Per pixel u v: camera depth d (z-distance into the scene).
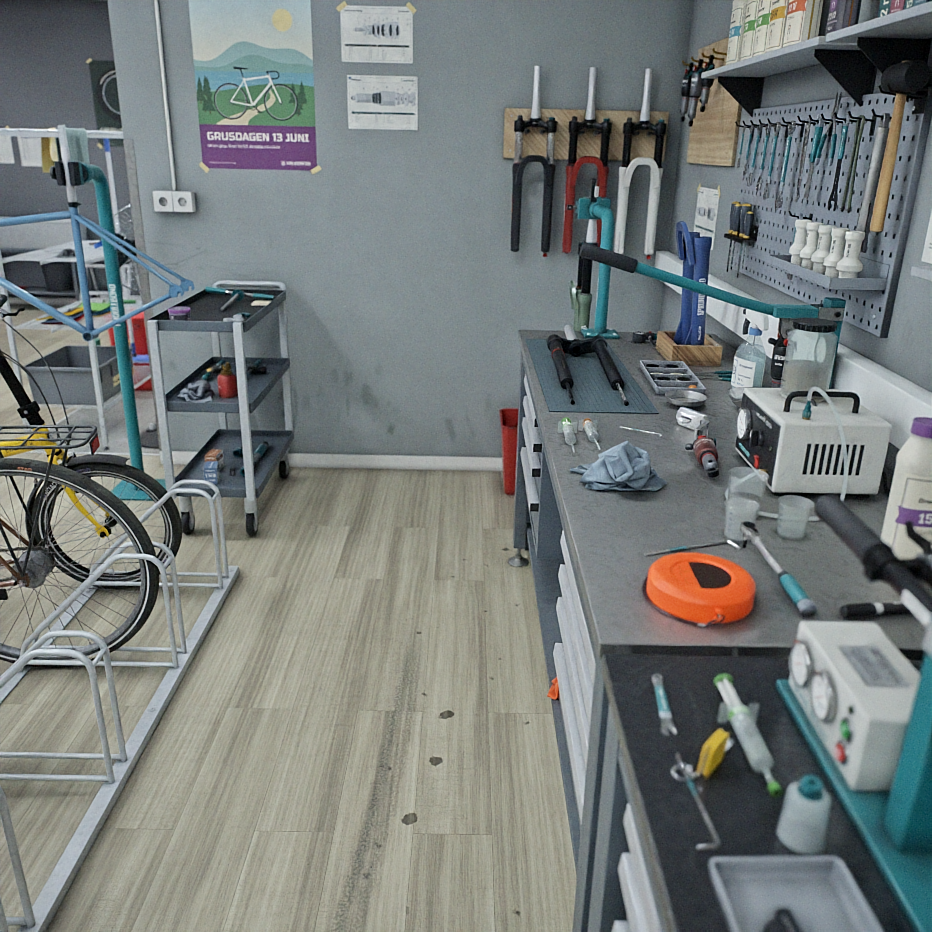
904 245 1.727
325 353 3.951
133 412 3.680
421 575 3.129
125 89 3.549
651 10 3.442
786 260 2.141
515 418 3.994
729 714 0.941
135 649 2.562
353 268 3.811
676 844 0.783
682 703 0.983
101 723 1.982
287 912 1.749
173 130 3.606
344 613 2.865
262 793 2.067
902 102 1.639
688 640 1.110
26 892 1.642
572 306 3.298
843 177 1.982
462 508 3.714
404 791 2.083
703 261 2.437
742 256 2.700
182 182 3.681
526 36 3.477
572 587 1.539
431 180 3.677
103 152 7.524
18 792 2.053
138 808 2.012
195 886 1.805
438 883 1.826
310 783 2.102
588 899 1.274
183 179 3.677
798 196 2.178
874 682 0.860
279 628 2.768
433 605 2.927
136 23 3.461
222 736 2.261
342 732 2.287
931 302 1.628
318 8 3.441
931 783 0.735
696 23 3.379
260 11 3.444
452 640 2.723
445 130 3.605
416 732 2.293
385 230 3.752
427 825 1.981
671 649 1.103
